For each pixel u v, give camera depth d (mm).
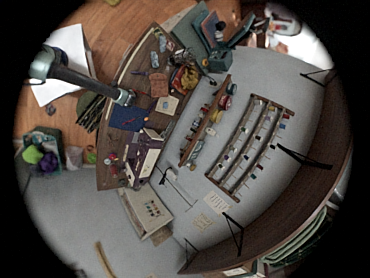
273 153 406
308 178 185
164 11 504
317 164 157
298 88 283
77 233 275
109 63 625
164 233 593
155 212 737
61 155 561
